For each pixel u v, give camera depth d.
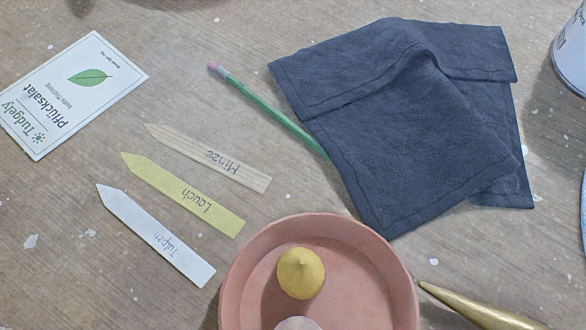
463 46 0.415
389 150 0.365
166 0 0.442
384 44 0.401
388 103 0.387
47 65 0.395
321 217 0.315
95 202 0.340
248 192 0.348
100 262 0.319
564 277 0.325
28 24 0.422
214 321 0.303
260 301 0.305
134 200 0.342
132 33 0.420
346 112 0.381
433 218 0.342
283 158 0.363
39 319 0.299
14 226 0.329
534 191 0.357
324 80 0.391
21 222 0.331
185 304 0.307
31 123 0.367
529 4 0.457
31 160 0.355
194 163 0.358
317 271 0.285
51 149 0.357
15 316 0.300
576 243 0.337
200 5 0.440
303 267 0.274
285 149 0.367
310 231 0.324
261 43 0.420
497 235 0.338
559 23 0.445
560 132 0.384
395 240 0.334
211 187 0.349
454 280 0.321
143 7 0.436
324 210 0.343
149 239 0.326
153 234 0.328
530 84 0.408
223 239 0.330
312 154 0.366
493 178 0.332
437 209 0.342
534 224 0.343
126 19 0.428
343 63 0.400
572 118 0.391
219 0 0.444
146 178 0.348
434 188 0.349
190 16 0.433
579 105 0.398
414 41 0.384
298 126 0.370
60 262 0.318
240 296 0.304
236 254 0.301
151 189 0.347
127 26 0.424
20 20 0.424
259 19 0.434
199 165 0.358
